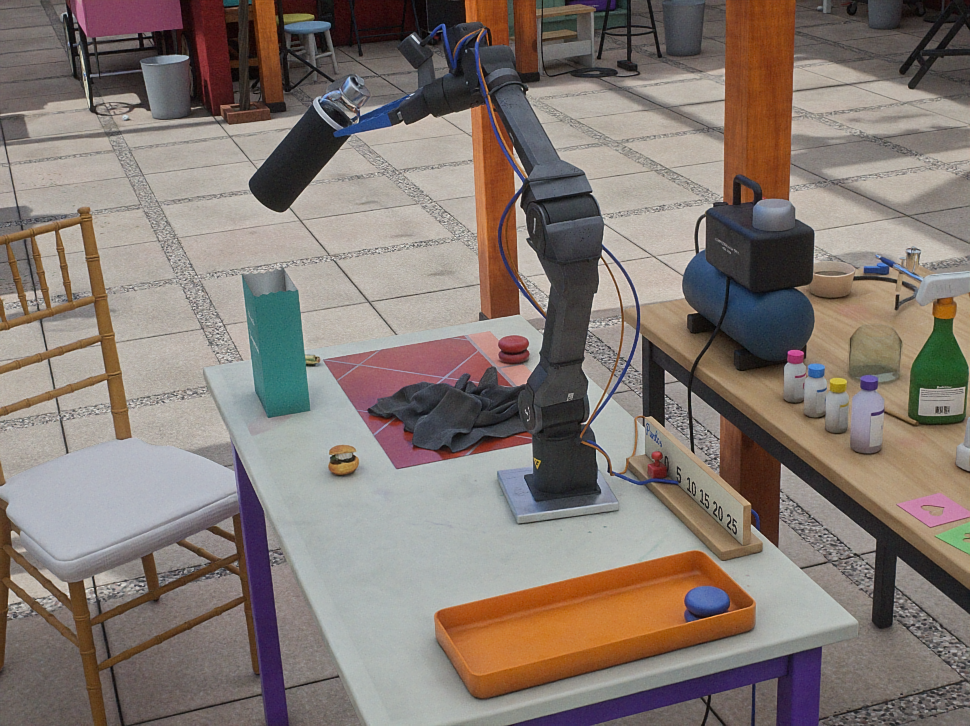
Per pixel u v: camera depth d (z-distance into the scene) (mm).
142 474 2888
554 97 7924
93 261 2988
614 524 2017
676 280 5133
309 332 4833
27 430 4216
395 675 1709
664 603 1820
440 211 6049
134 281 5401
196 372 4561
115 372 3027
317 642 3131
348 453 2187
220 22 7724
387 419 2369
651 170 6474
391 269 5387
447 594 1869
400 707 1651
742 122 2909
